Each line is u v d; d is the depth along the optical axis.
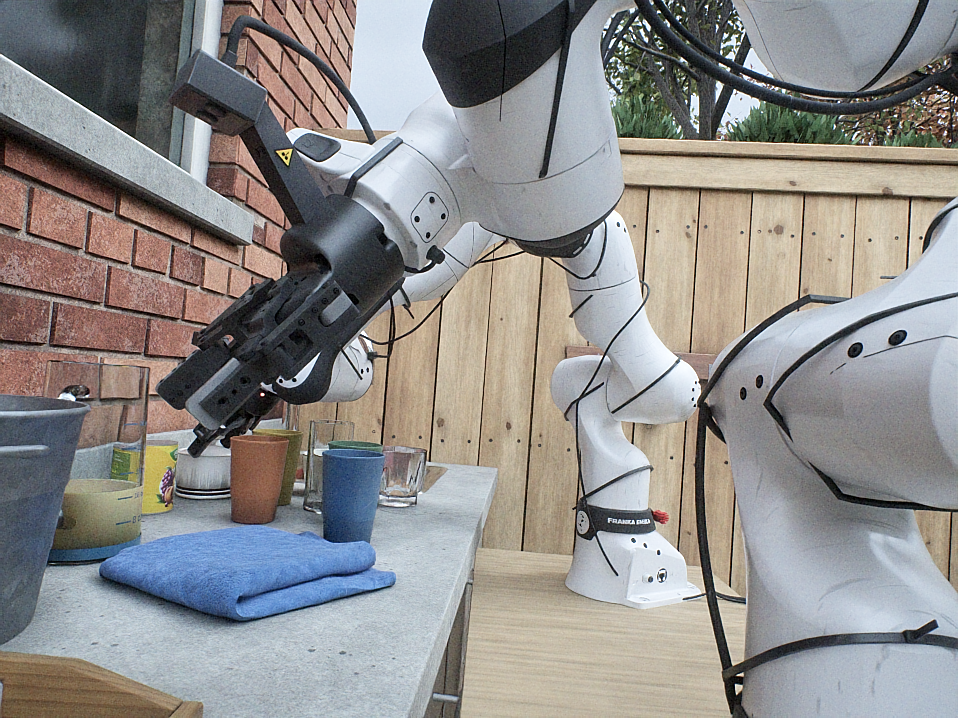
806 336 0.343
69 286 0.918
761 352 0.383
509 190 0.394
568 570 1.109
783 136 2.899
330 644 0.511
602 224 0.899
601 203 0.402
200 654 0.476
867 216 1.685
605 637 0.816
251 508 0.879
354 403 1.798
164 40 1.420
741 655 0.790
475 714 0.601
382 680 0.457
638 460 0.988
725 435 0.420
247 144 0.389
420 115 0.443
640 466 0.985
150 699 0.320
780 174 1.695
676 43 0.331
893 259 1.672
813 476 0.366
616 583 0.955
